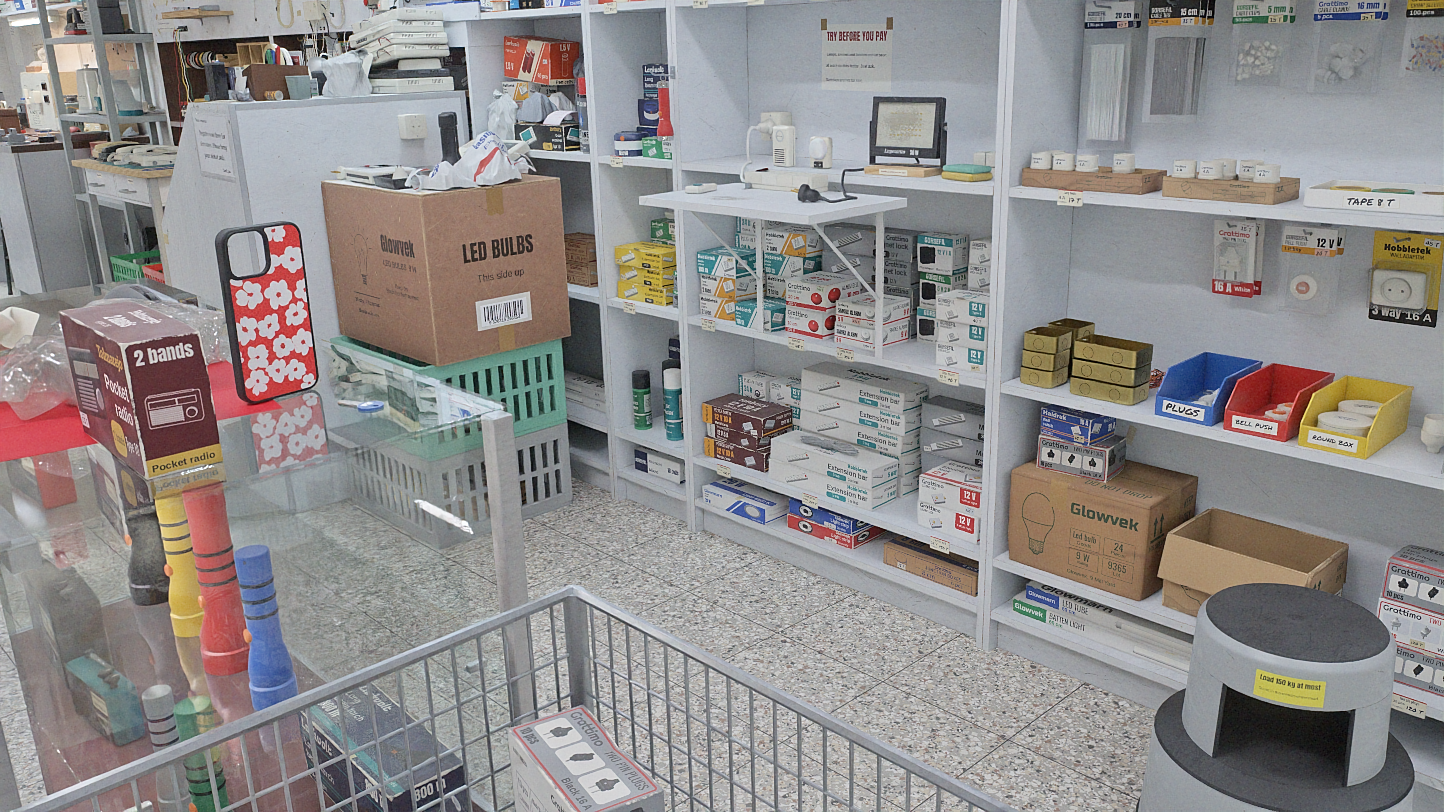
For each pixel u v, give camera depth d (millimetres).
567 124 3202
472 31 3400
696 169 2808
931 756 2131
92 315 974
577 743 952
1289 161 2042
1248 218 2114
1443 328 1925
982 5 2411
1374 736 1651
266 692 1037
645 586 2835
